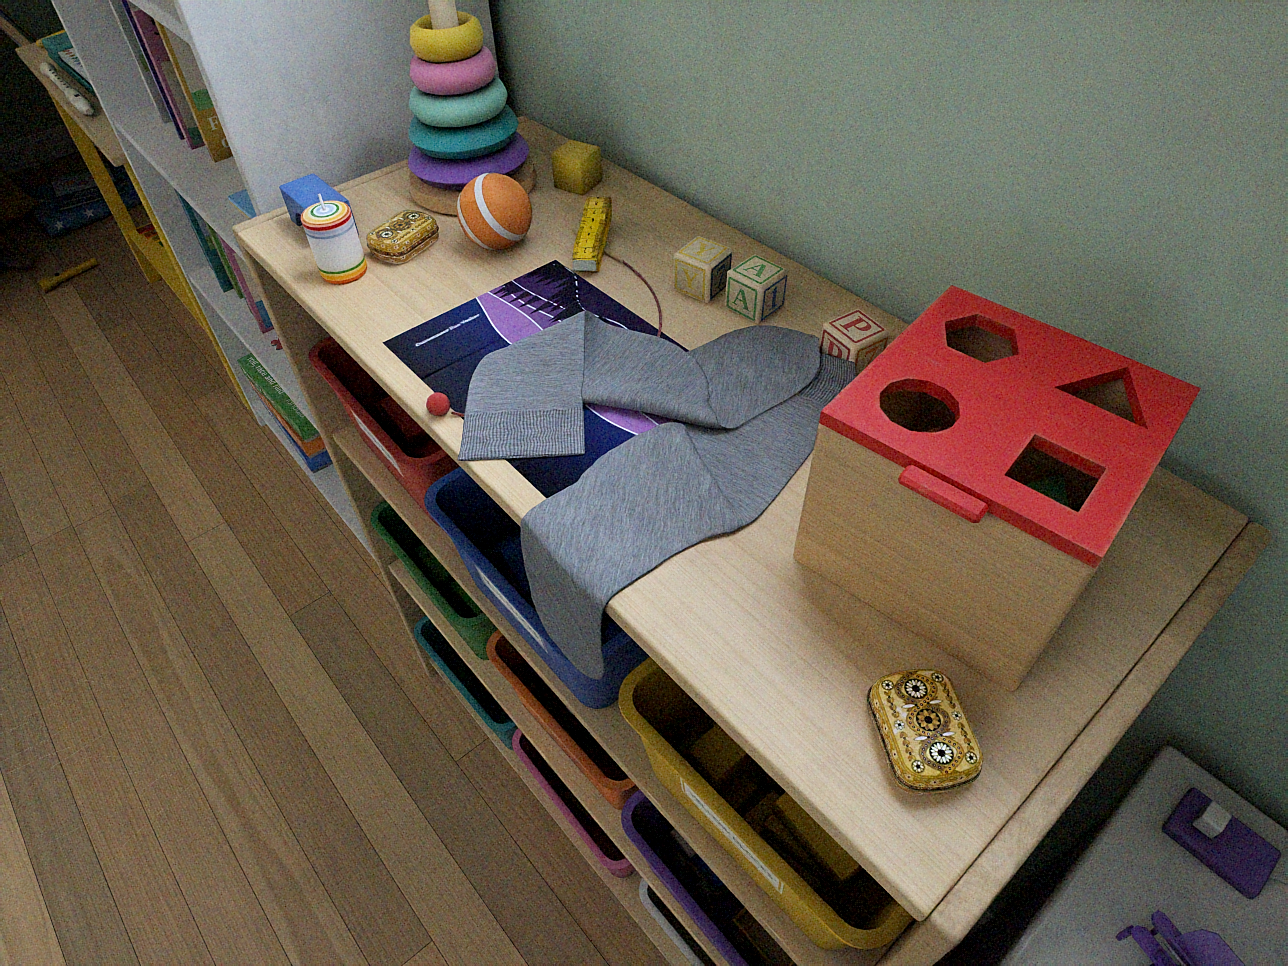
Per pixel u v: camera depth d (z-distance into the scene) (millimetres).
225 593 1503
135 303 2136
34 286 2206
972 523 368
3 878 1163
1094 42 445
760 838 514
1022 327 434
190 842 1199
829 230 668
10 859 1182
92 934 1113
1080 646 437
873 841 372
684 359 598
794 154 655
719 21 642
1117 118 456
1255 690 574
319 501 1651
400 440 908
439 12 662
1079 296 530
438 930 1115
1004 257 558
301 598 1493
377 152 850
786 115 640
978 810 380
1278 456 481
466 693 1156
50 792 1251
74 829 1212
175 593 1505
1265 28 382
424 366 605
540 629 620
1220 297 462
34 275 2244
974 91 513
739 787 640
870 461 389
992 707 415
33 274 2247
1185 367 499
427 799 1239
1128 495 353
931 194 577
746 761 632
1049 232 523
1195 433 515
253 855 1186
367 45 780
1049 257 532
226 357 1655
